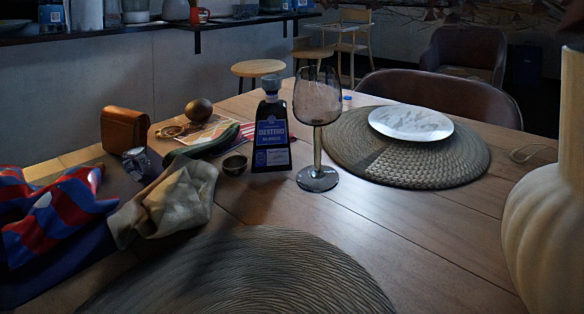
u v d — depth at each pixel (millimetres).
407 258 400
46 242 403
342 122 796
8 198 441
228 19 1948
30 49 1386
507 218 324
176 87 1935
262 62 1934
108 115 639
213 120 809
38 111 1414
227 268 382
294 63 2941
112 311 331
